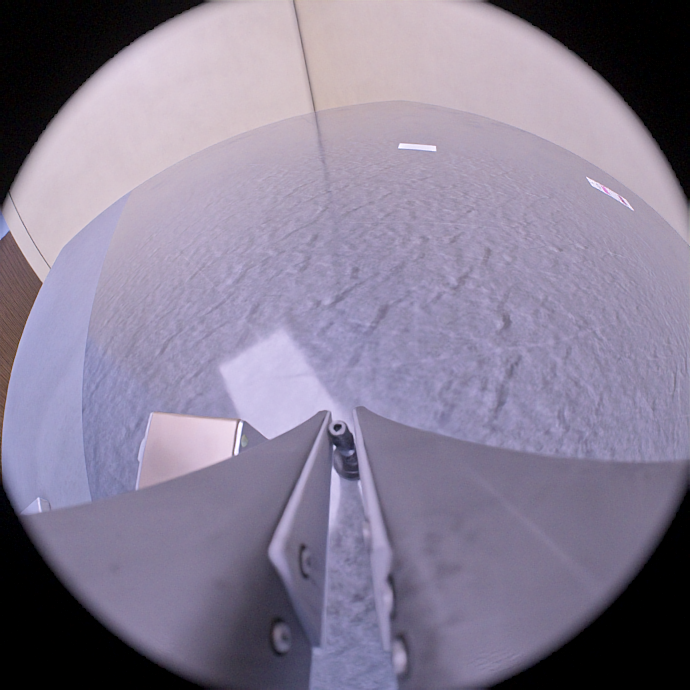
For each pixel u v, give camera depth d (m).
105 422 0.135
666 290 0.140
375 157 0.308
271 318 0.165
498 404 0.119
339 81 0.981
